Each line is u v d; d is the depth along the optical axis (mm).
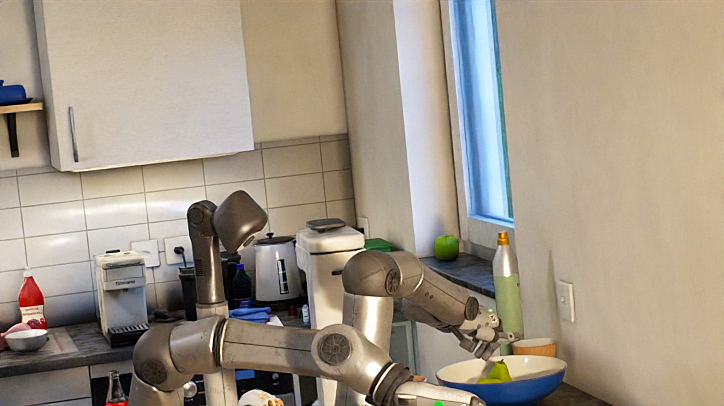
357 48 5514
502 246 4020
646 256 3489
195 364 2455
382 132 5340
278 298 5460
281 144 5706
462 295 3063
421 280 2938
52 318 5554
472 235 5008
